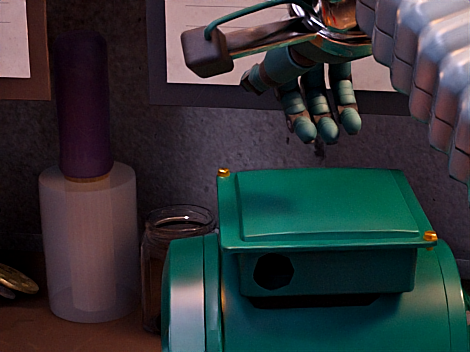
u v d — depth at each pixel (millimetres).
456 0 419
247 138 1055
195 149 1069
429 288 681
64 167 949
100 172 949
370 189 702
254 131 1052
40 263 1093
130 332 955
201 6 721
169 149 1074
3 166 1113
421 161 1031
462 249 1054
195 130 1062
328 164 1053
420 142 1025
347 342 665
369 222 654
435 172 1032
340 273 655
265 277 683
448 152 436
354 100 659
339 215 661
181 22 727
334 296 671
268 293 658
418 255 705
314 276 655
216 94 740
